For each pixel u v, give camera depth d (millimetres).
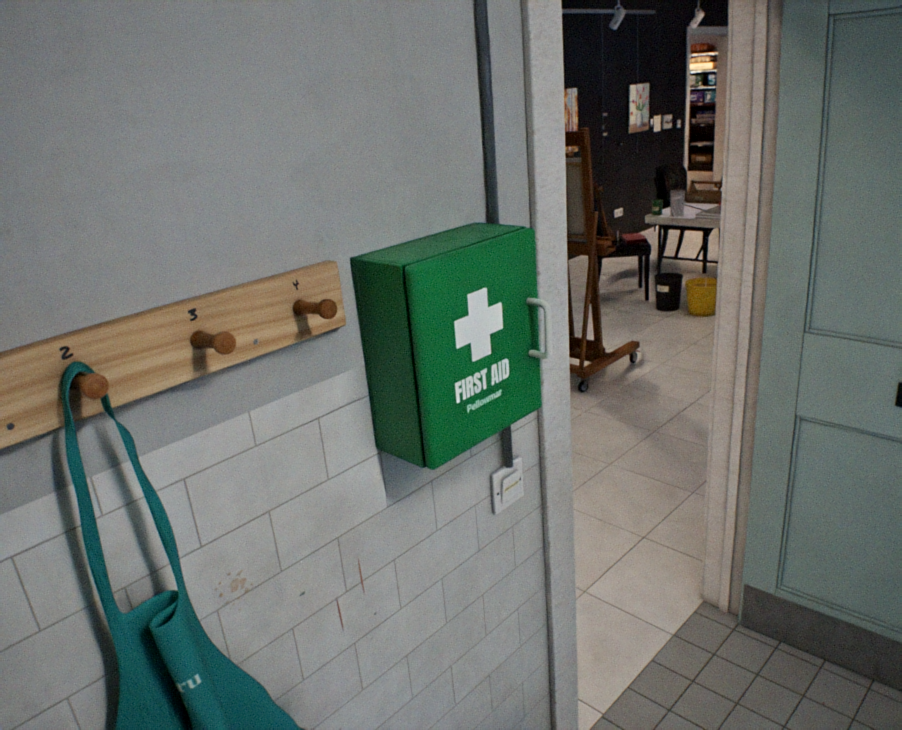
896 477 1995
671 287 5674
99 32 707
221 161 828
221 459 908
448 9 1024
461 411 1027
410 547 1201
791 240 1978
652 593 2726
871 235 1843
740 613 2500
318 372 988
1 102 659
